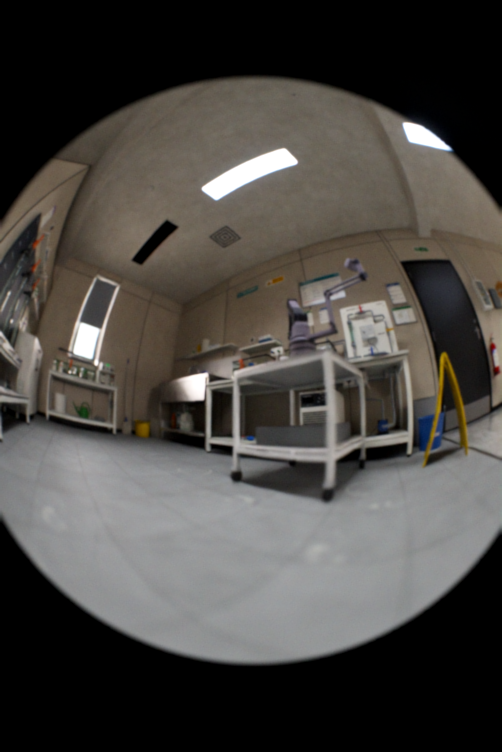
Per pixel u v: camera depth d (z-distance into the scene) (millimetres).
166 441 2638
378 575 93
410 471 657
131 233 1971
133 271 2889
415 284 1569
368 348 1601
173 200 1607
